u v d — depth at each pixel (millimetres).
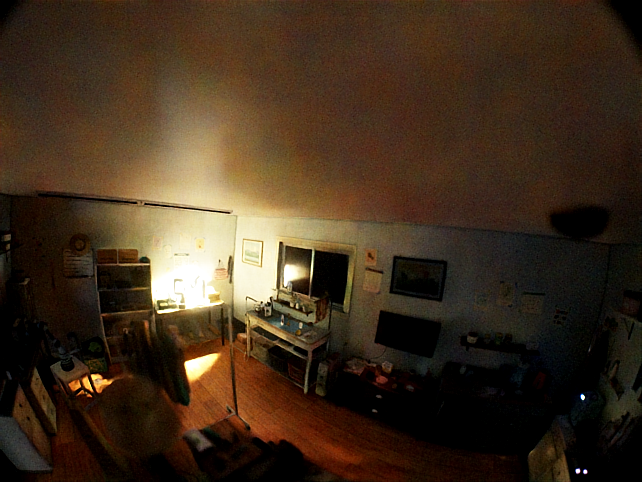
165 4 78
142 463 756
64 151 318
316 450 1516
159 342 1134
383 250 2461
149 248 2868
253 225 3918
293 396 2414
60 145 275
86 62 99
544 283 1310
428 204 960
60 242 1633
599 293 798
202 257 3695
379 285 2469
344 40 145
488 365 1582
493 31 79
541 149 212
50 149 272
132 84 176
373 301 2505
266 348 3055
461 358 1794
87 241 1998
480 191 562
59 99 129
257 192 1134
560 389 886
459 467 976
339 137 380
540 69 84
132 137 347
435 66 152
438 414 1458
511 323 1502
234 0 95
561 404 795
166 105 250
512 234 1576
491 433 1059
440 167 446
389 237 2421
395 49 145
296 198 1262
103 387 485
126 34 93
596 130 88
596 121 78
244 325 3997
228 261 4141
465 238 1897
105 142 341
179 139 395
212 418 1745
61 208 1615
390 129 318
